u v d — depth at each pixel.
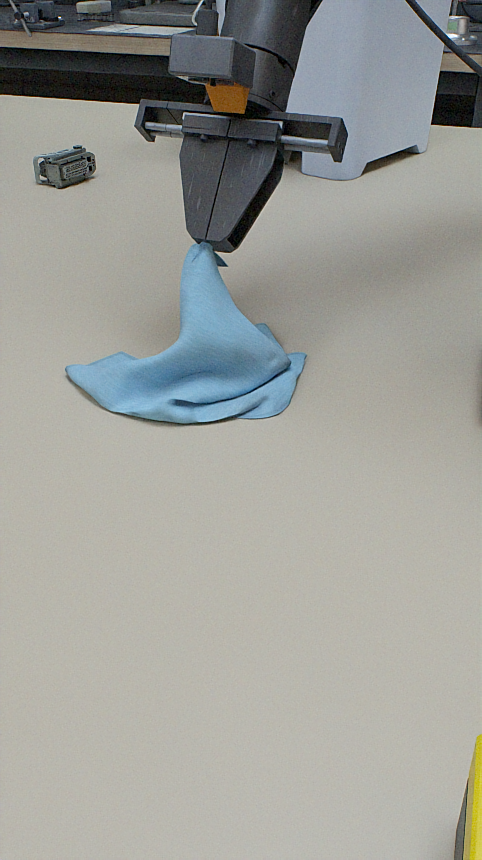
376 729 0.364
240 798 0.335
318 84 1.091
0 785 0.338
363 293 0.794
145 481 0.522
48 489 0.513
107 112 1.517
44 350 0.678
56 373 0.644
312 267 0.851
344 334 0.714
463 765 0.349
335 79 1.074
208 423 0.584
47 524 0.484
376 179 1.149
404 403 0.613
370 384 0.637
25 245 0.895
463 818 0.300
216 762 0.349
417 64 1.178
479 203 1.057
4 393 0.616
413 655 0.402
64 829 0.322
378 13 1.053
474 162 1.240
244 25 0.586
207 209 0.593
